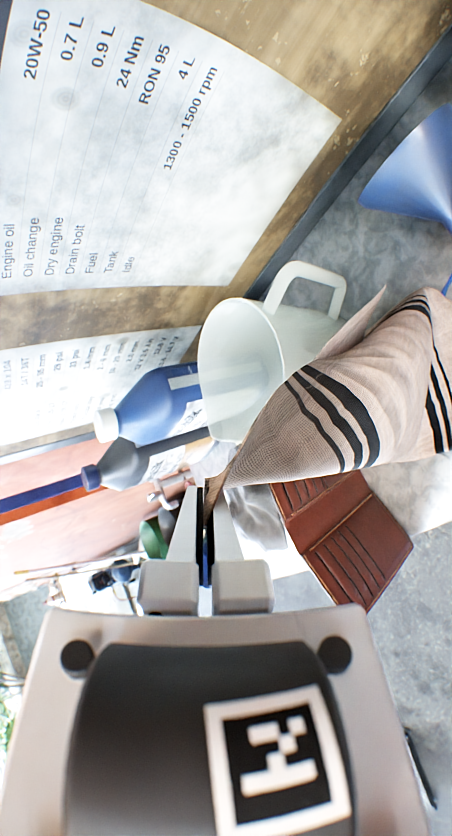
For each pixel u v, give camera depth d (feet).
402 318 0.766
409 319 0.761
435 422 0.981
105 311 1.089
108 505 4.456
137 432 1.278
